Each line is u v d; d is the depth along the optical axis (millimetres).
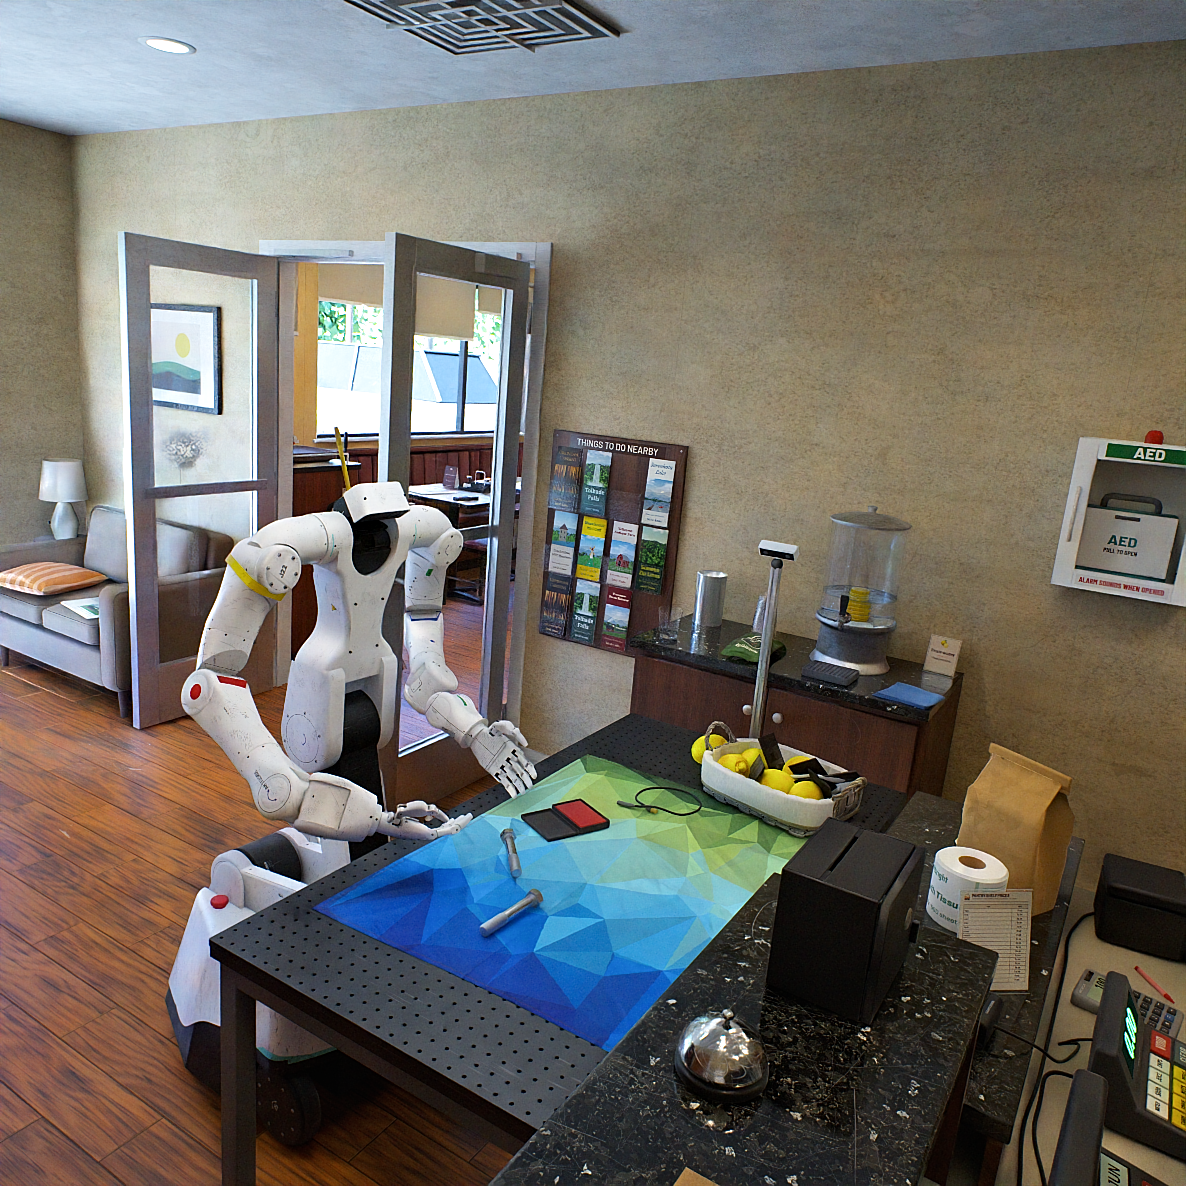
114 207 4770
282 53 3160
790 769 2021
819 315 2992
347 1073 2119
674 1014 936
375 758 2128
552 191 3430
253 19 2844
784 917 969
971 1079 1182
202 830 3310
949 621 2928
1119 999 1347
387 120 3775
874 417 2951
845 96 2850
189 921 2288
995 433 2775
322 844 2109
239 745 1660
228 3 2724
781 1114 820
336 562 1896
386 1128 2115
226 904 2226
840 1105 836
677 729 2454
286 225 4158
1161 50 2428
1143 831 2732
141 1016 2394
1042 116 2589
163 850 3163
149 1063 2243
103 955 2613
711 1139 787
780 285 3043
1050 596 2765
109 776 3648
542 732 3842
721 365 3191
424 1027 1298
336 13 2732
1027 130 2613
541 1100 1189
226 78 3528
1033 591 2787
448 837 1810
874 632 2773
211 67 3398
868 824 2011
